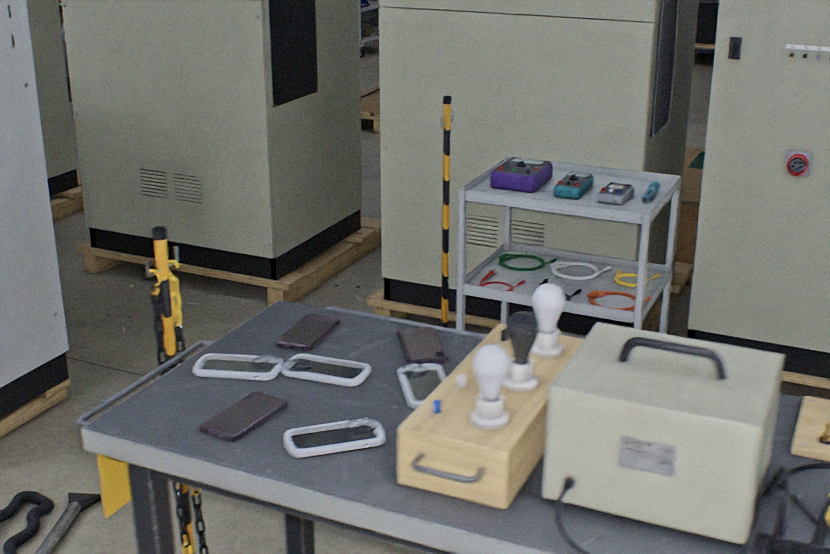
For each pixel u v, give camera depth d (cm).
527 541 150.0
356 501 160.0
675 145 404.4
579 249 375.3
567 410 152.0
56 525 287.4
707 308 362.3
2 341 329.0
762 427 141.7
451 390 172.4
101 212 466.3
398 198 399.9
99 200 464.5
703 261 357.4
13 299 330.7
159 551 190.4
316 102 447.1
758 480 151.9
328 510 162.4
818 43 319.4
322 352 209.4
